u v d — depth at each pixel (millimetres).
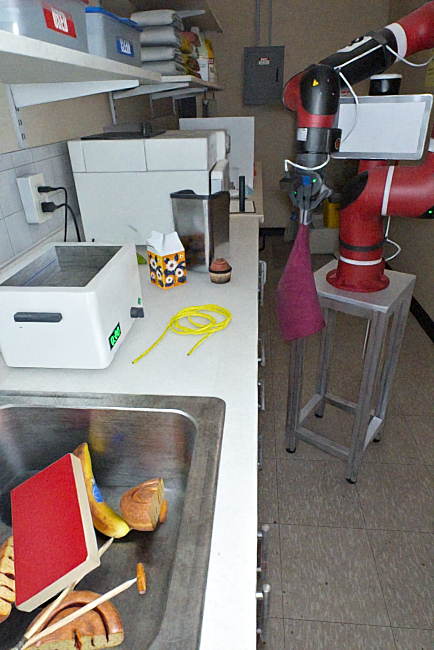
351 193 1185
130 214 1316
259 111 3962
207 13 2163
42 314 680
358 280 1341
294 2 3540
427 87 2677
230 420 630
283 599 1240
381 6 3503
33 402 678
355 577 1291
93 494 658
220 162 1403
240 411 648
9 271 761
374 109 1148
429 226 2610
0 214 966
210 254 1141
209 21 2380
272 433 1858
